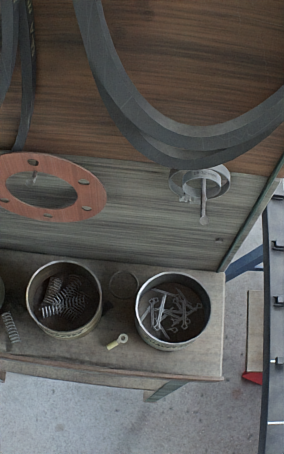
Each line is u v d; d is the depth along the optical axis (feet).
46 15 0.809
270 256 2.428
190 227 1.614
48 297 1.791
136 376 1.750
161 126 0.942
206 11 0.772
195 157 1.147
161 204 1.480
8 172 1.264
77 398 4.372
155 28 0.826
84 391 4.413
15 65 0.945
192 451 4.150
